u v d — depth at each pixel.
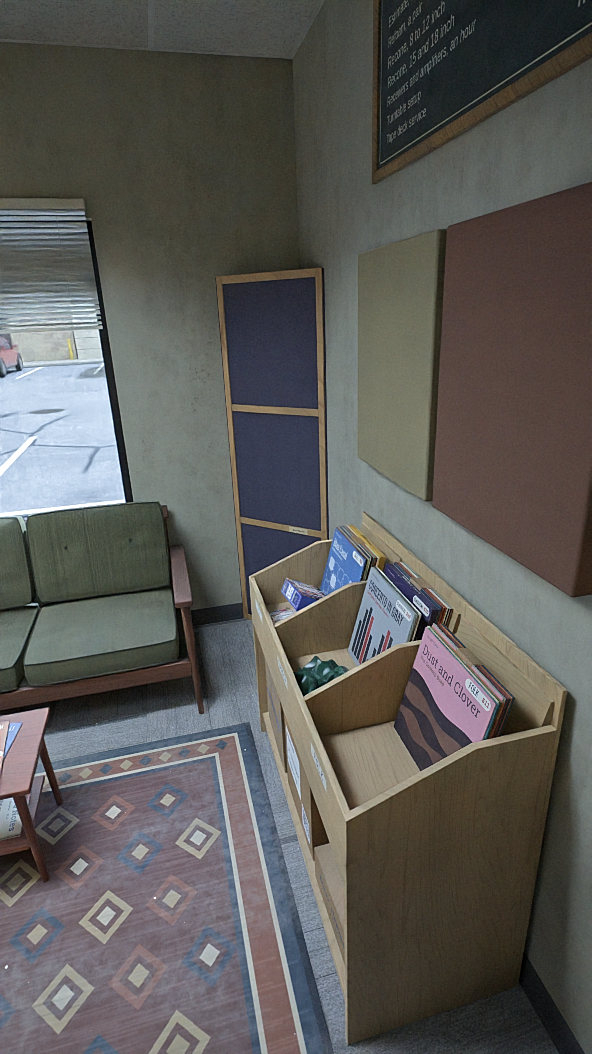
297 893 1.724
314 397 2.580
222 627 3.214
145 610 2.584
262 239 2.640
